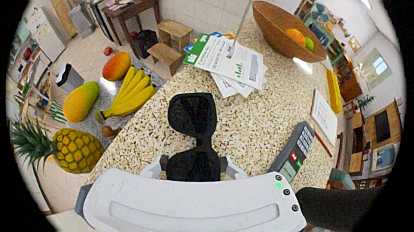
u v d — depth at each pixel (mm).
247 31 294
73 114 183
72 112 180
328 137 172
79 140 131
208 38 215
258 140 166
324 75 287
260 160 152
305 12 2260
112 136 233
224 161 128
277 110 193
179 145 151
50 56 944
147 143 146
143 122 158
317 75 273
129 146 139
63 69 705
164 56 1151
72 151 100
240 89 173
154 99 175
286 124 183
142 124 156
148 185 75
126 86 273
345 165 889
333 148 165
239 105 188
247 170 144
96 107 269
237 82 178
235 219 51
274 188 74
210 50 199
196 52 193
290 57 259
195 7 854
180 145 151
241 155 154
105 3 804
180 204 63
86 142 150
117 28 1280
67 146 94
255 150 159
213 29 959
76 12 919
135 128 152
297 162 127
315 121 192
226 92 170
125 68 293
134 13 849
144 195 63
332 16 1475
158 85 329
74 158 99
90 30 1554
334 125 189
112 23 1140
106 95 291
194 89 191
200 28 1036
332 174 288
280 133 174
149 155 139
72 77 863
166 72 1360
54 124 716
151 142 147
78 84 1001
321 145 168
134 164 128
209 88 195
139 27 1572
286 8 451
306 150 138
